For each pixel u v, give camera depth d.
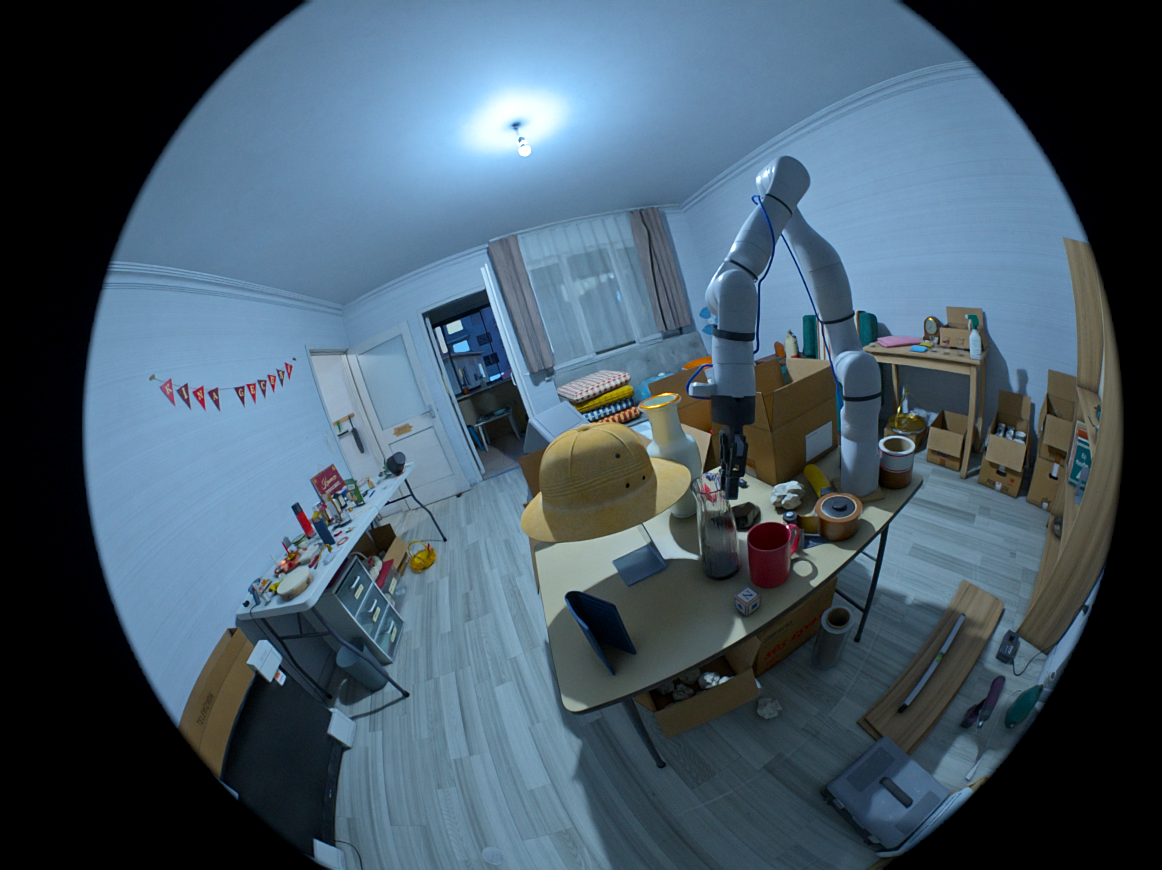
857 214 1.570
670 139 1.784
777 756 0.529
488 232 2.789
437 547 2.460
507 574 1.913
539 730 0.858
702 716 0.684
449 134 1.114
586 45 0.706
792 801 0.344
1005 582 0.446
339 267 1.929
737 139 1.811
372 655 1.130
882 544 0.632
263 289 1.355
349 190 1.123
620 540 0.790
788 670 0.824
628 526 0.490
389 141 0.930
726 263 0.493
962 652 0.399
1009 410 0.841
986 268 0.752
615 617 0.430
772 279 2.816
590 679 0.430
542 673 1.141
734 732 0.680
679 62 0.875
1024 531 0.504
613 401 2.638
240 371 1.174
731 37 0.618
